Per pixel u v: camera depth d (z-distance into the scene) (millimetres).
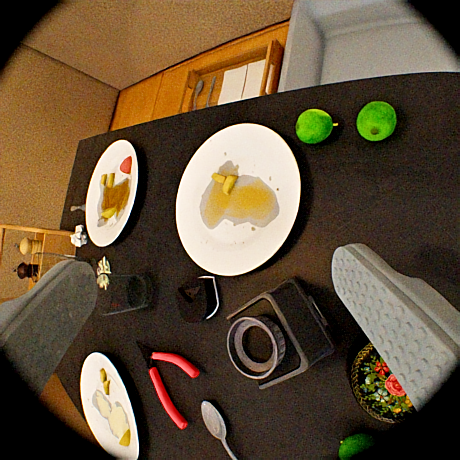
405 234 232
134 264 518
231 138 377
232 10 730
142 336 463
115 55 1073
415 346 51
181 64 1100
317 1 559
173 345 406
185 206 417
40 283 71
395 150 249
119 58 1096
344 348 247
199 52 989
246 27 801
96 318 594
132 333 485
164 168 507
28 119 1104
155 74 1246
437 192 219
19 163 1102
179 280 422
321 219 289
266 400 288
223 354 340
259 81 762
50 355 62
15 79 1013
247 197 352
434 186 221
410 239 228
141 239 516
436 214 217
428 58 475
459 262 198
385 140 257
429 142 229
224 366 336
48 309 65
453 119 216
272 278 315
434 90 230
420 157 233
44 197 1222
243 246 336
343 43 614
